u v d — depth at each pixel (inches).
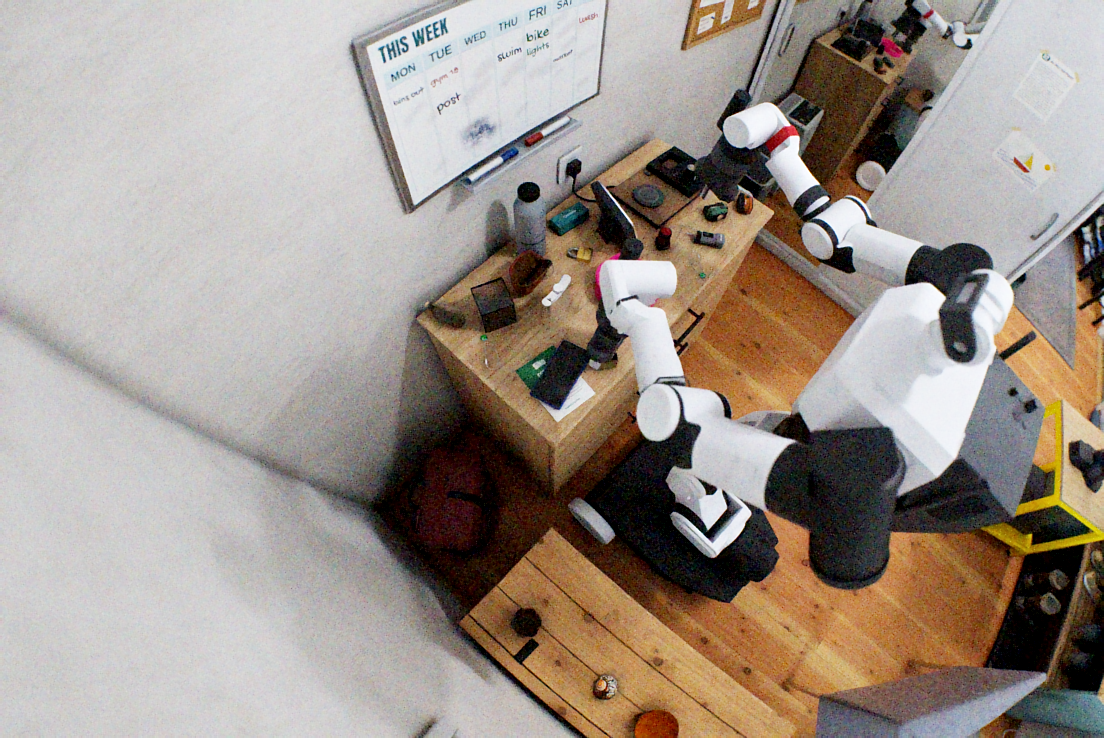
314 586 26.13
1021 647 57.01
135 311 18.51
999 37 32.80
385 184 28.62
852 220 28.79
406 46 21.52
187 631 12.40
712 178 37.12
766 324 82.12
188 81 13.85
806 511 17.21
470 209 37.90
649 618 45.77
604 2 29.89
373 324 37.81
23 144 8.80
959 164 49.35
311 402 37.25
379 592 35.94
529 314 41.66
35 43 6.95
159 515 16.22
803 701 56.16
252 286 24.91
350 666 21.27
